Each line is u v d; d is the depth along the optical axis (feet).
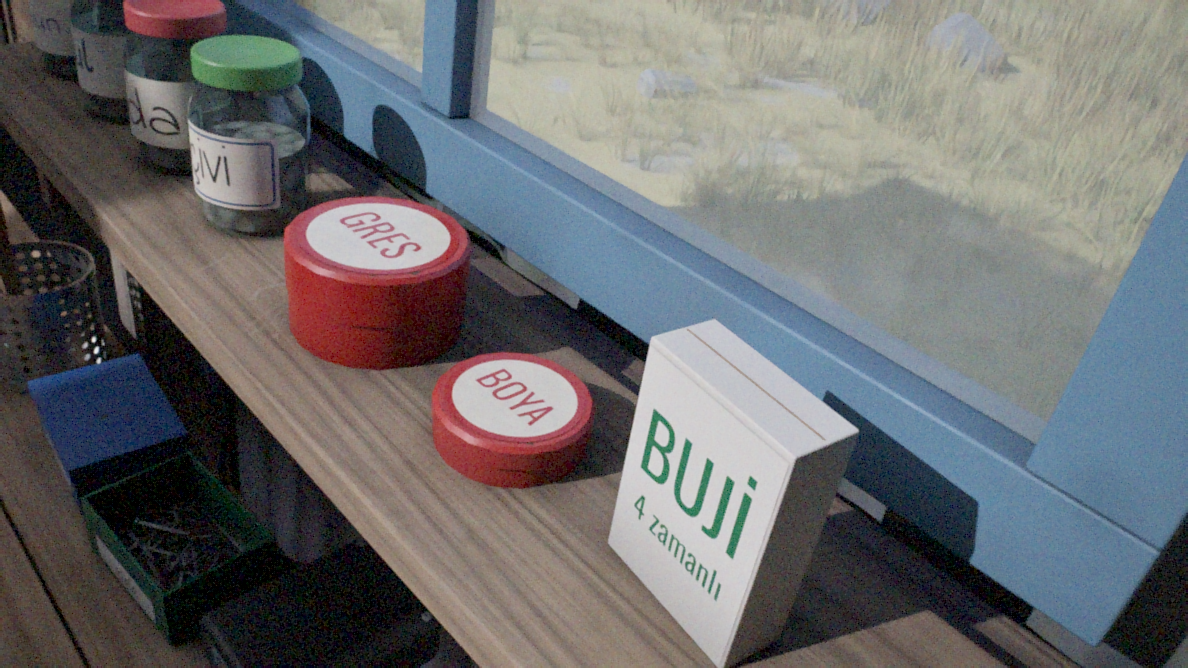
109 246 1.736
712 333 1.043
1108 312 0.941
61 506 2.506
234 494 2.642
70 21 1.994
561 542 1.186
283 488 3.462
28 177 5.108
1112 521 1.005
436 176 1.769
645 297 1.441
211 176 1.647
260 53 1.624
